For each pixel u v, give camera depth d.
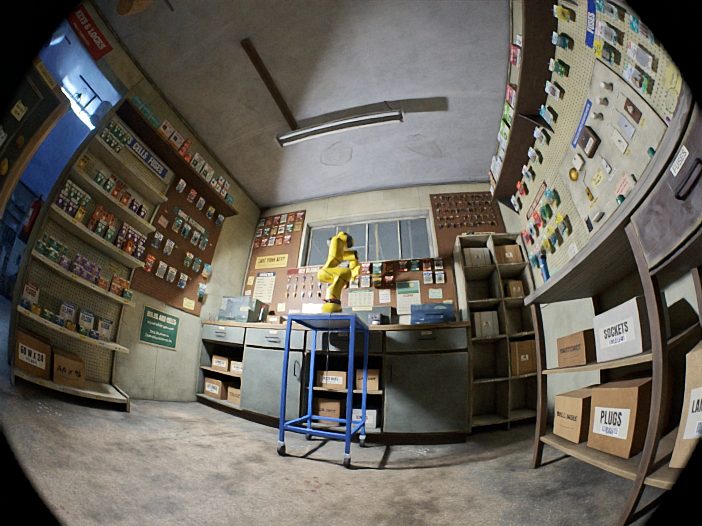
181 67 1.273
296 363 1.834
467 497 0.599
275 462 1.000
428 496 0.672
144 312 1.573
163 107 1.555
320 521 0.509
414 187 2.945
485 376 1.903
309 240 3.190
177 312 1.965
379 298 2.488
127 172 1.236
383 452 1.298
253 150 2.451
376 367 2.215
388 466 1.054
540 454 0.674
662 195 0.160
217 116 1.934
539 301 0.962
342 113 2.037
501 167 1.688
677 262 0.157
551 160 1.190
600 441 0.348
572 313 1.159
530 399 1.600
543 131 1.173
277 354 1.904
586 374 0.905
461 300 2.116
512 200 1.936
